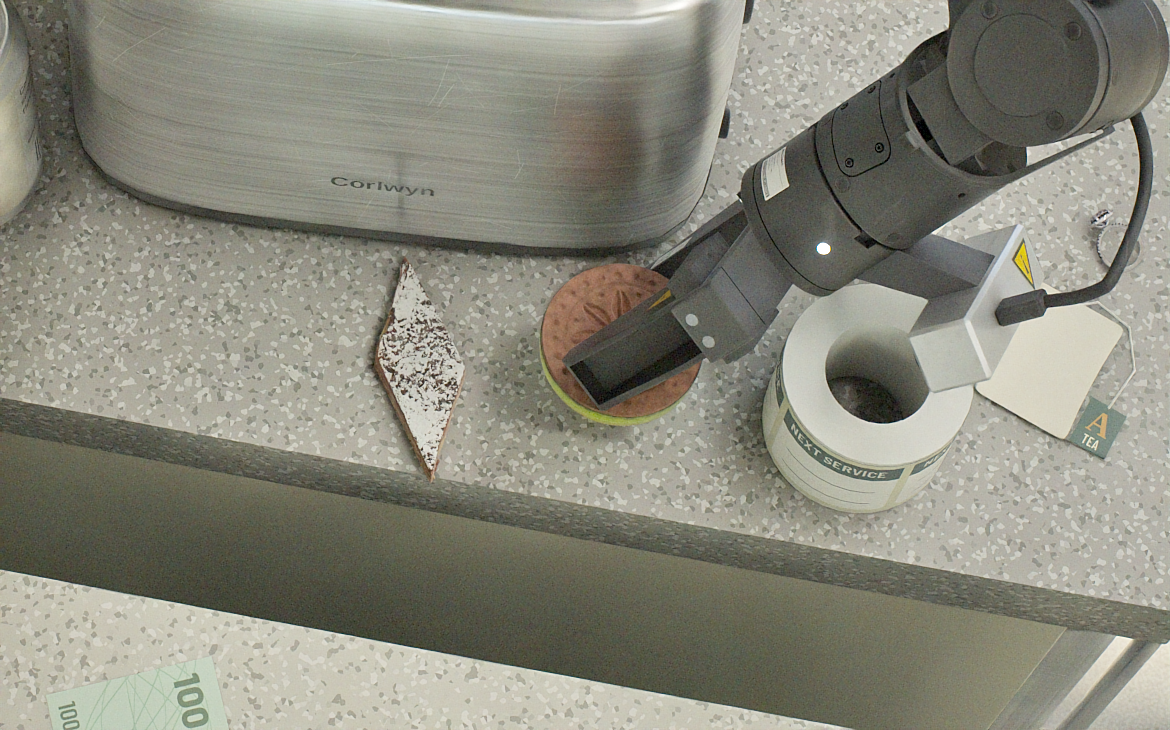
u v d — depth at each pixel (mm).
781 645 1309
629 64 1104
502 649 1387
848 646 1294
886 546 1196
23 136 1198
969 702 1330
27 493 1320
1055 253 1255
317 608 1385
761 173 1129
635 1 1089
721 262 1103
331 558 1319
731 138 1277
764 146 1276
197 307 1239
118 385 1223
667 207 1215
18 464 1288
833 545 1196
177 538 1335
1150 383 1229
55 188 1263
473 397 1223
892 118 1087
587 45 1094
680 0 1089
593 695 1147
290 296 1242
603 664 1379
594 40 1092
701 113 1154
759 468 1210
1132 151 1277
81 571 1403
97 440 1244
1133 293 1247
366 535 1284
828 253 1113
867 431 1159
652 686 1394
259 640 1155
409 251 1252
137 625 1157
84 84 1196
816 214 1107
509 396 1223
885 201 1093
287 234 1254
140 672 1149
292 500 1263
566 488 1206
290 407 1220
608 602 1302
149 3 1109
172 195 1238
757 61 1294
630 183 1185
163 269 1247
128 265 1247
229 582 1376
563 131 1146
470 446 1213
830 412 1163
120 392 1222
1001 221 1261
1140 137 1111
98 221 1256
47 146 1271
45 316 1237
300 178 1204
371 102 1142
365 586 1344
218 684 1147
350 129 1163
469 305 1241
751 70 1292
